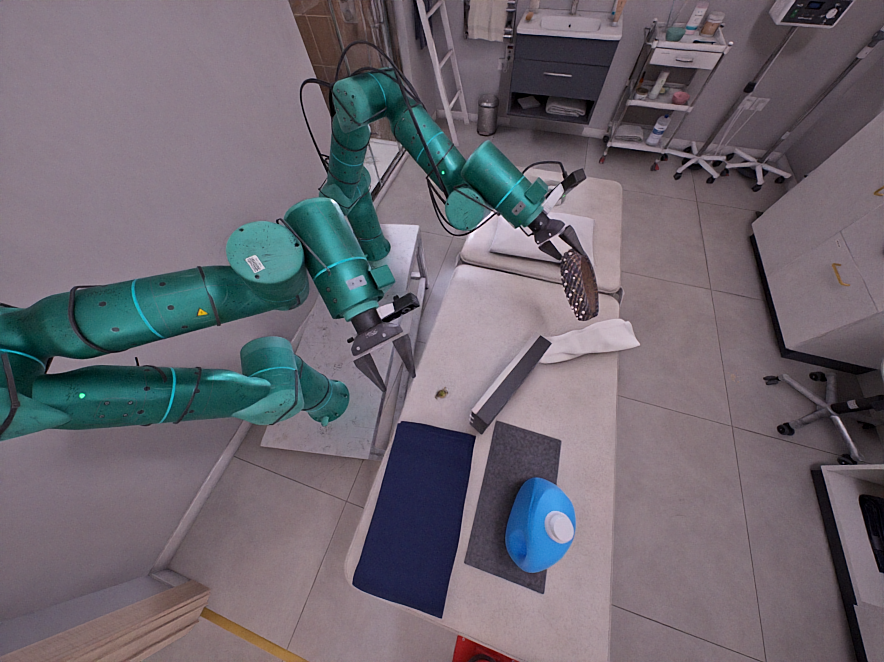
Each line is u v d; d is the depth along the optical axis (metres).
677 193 2.305
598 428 0.892
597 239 1.268
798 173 2.219
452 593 0.716
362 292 0.455
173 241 0.987
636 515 1.286
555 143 2.697
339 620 1.152
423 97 2.588
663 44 1.807
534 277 1.224
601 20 1.941
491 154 0.612
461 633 0.698
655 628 1.108
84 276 0.797
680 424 1.465
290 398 0.659
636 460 1.393
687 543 1.231
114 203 0.820
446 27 2.300
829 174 1.526
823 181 1.549
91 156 0.754
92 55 0.713
